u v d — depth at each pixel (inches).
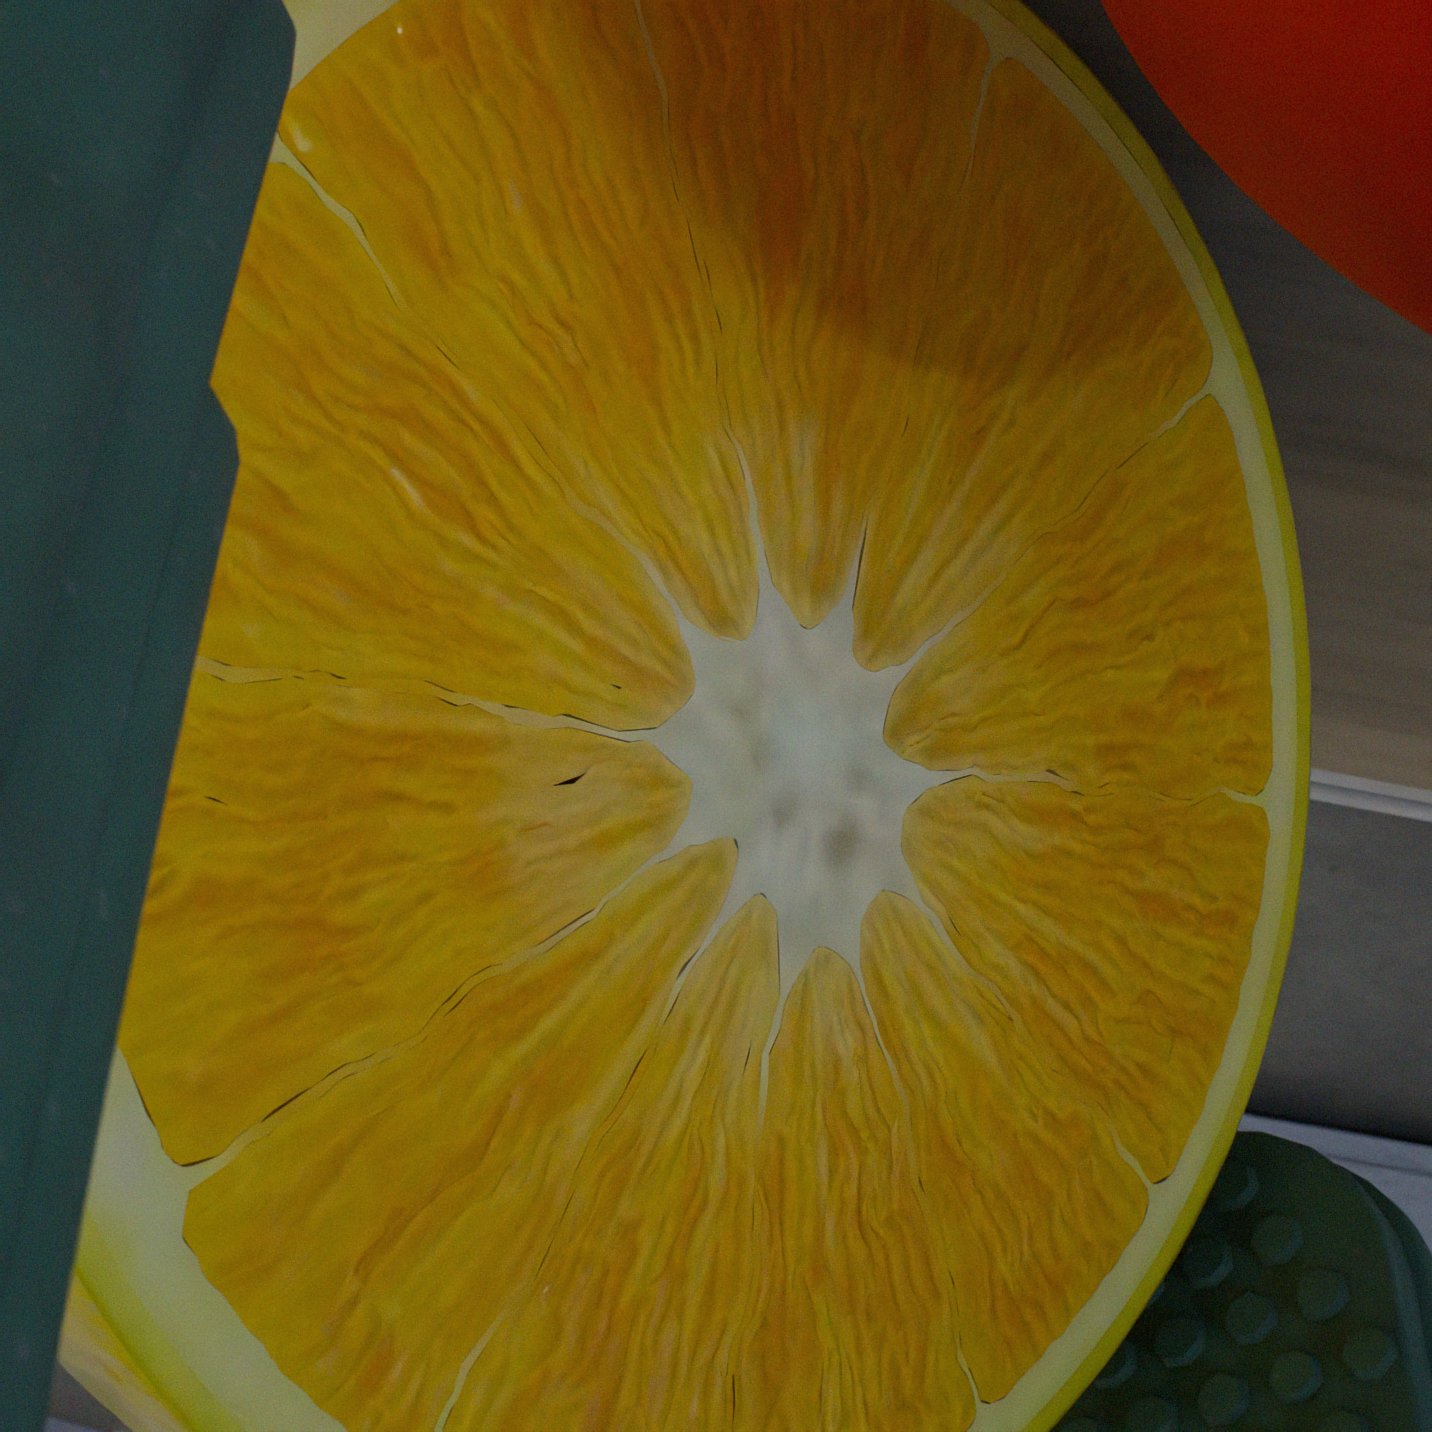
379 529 3.47
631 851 3.81
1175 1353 4.83
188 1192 3.27
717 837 3.92
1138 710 4.67
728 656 3.94
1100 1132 4.62
